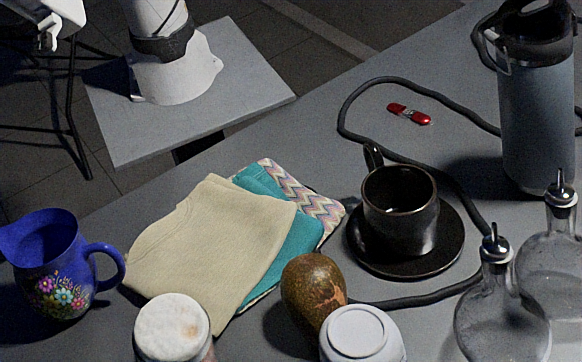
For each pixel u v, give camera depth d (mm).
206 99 1351
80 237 909
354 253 897
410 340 792
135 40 1334
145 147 1277
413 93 1136
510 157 902
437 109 1092
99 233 1049
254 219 950
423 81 1155
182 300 708
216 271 903
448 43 1222
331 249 922
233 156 1117
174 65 1338
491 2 1291
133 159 1257
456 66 1166
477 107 1074
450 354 767
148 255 953
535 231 869
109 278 973
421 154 1022
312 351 810
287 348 820
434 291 835
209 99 1349
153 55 1332
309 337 793
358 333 728
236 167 1095
